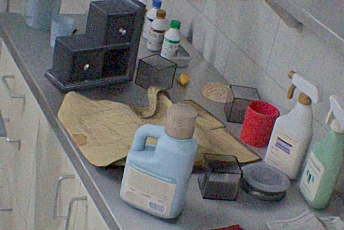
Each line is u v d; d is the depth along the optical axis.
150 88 2.094
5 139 2.403
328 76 1.978
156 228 1.684
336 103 1.803
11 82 2.470
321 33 1.639
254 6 2.265
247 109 2.067
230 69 2.399
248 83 2.312
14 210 2.504
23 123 2.369
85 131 1.921
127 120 1.948
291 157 1.938
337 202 1.922
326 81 1.986
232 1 2.371
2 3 3.748
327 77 1.982
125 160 1.834
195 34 2.584
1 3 3.746
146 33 2.544
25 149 2.361
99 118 1.963
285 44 2.138
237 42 2.356
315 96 1.864
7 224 2.591
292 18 2.052
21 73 2.261
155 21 2.449
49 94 2.107
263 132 2.061
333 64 1.958
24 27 2.454
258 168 1.922
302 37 2.068
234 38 2.370
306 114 1.893
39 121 2.228
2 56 2.558
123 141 1.883
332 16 1.691
